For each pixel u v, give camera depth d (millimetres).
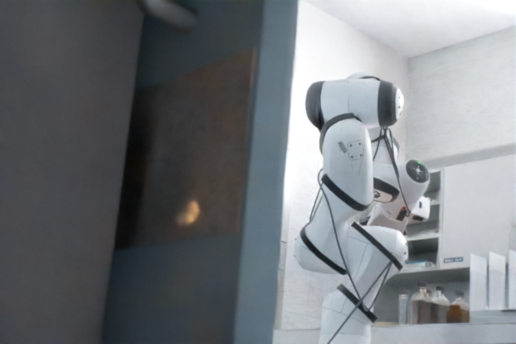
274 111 715
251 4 737
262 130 703
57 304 727
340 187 1930
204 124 743
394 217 2405
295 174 4462
